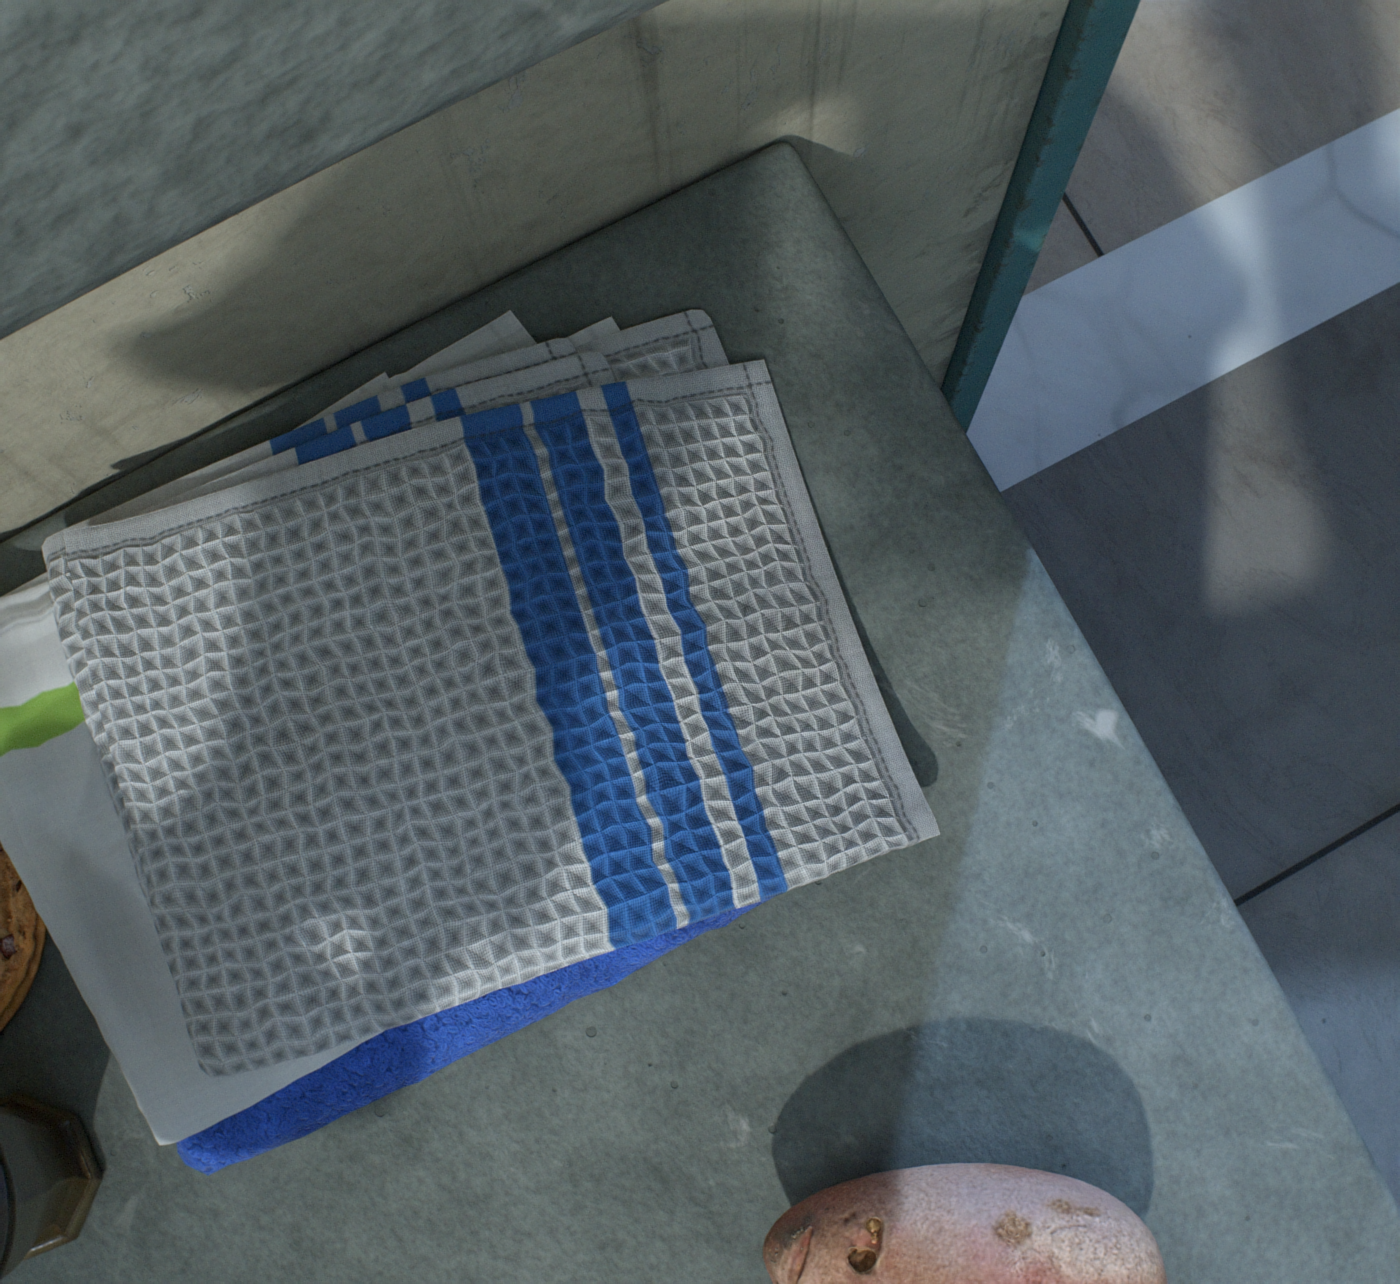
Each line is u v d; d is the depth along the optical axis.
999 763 0.509
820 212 0.540
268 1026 0.467
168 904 0.475
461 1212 0.489
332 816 0.479
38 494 0.519
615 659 0.488
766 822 0.482
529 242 0.533
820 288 0.535
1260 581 1.282
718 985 0.499
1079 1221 0.444
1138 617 1.278
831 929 0.501
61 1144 0.484
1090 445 1.302
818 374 0.530
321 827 0.478
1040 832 0.505
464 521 0.493
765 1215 0.487
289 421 0.530
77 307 0.435
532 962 0.469
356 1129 0.493
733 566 0.506
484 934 0.470
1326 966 1.231
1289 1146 0.488
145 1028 0.476
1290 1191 0.486
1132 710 1.266
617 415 0.508
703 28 0.463
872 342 0.532
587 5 0.088
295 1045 0.468
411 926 0.473
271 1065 0.470
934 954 0.500
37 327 0.433
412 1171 0.491
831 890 0.503
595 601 0.492
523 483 0.497
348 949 0.472
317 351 0.529
